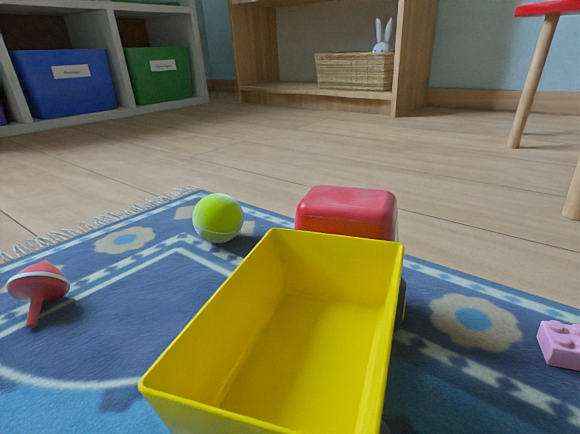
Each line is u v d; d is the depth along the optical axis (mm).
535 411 254
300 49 1726
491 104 1323
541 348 301
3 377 297
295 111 1459
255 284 253
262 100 1655
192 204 609
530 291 385
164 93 1602
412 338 318
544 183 660
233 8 1546
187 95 1694
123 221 570
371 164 798
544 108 1231
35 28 1477
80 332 340
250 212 581
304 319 264
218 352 210
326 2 1562
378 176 726
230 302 223
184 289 394
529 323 331
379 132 1074
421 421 250
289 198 639
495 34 1252
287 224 538
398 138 1000
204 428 154
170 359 173
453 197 617
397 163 798
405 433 242
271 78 1820
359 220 278
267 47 1749
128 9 1386
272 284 279
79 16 1459
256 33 1676
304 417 195
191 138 1087
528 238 485
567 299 372
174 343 176
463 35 1311
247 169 797
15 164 892
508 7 1204
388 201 293
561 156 799
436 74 1414
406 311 350
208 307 202
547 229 505
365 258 266
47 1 1192
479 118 1201
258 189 684
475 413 254
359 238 263
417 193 639
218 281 405
